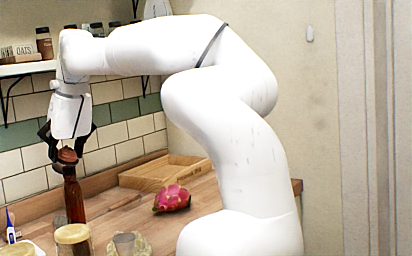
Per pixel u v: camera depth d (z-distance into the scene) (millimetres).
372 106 1135
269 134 472
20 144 1218
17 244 811
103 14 1434
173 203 1122
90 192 1395
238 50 593
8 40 1187
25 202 1221
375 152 1153
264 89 547
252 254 439
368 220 1191
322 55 1204
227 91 517
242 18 1358
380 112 1169
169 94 513
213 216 474
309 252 1354
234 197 483
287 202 473
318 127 1253
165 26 577
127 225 1109
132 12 1533
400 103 1221
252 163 467
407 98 1206
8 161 1192
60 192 1308
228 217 467
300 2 1218
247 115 468
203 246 441
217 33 598
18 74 1085
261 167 466
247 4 1336
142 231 1057
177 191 1131
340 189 1243
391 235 1280
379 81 1153
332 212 1274
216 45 608
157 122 1642
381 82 1167
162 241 984
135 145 1558
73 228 856
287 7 1248
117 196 1366
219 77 521
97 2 1414
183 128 519
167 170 1575
